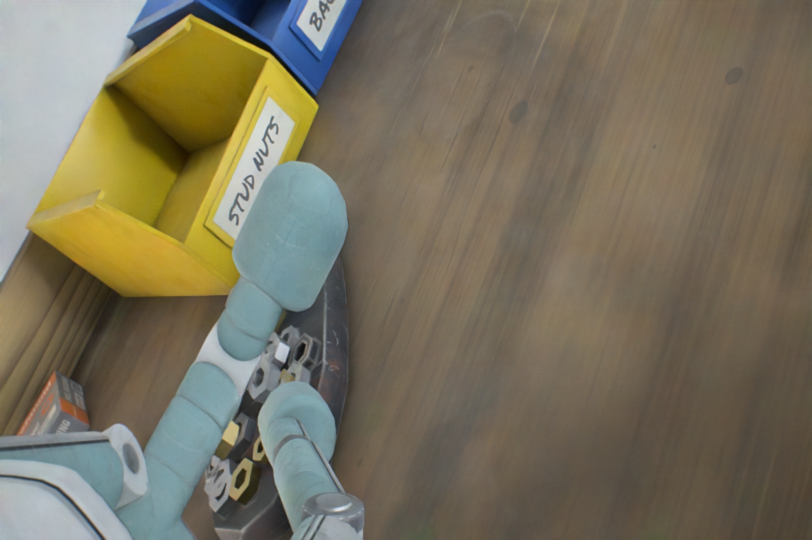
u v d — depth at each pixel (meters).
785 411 0.172
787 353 0.177
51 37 0.561
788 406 0.172
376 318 0.307
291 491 0.181
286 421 0.225
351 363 0.305
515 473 0.219
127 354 0.496
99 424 0.475
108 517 0.078
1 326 0.529
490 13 0.353
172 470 0.166
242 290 0.174
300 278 0.174
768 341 0.182
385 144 0.369
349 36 0.468
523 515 0.211
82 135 0.535
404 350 0.284
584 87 0.277
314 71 0.460
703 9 0.251
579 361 0.221
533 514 0.208
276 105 0.429
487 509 0.221
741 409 0.179
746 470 0.172
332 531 0.151
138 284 0.500
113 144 0.550
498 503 0.219
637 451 0.194
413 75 0.381
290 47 0.449
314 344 0.298
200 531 0.330
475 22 0.360
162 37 0.464
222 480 0.298
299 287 0.175
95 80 0.583
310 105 0.447
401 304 0.299
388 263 0.319
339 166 0.395
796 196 0.194
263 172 0.422
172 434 0.168
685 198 0.220
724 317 0.193
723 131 0.221
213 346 0.176
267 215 0.171
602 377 0.213
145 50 0.485
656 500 0.184
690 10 0.255
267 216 0.171
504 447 0.227
